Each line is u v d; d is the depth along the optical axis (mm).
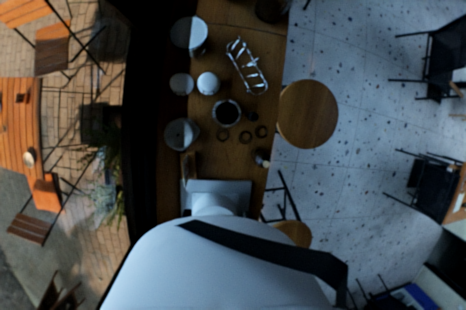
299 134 841
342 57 1485
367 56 1496
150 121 438
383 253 2183
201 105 475
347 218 1903
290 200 1233
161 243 54
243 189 523
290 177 1706
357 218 1924
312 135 847
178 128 415
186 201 517
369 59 1505
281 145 1627
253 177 533
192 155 473
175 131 420
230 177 527
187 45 346
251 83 473
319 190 1771
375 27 1427
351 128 1652
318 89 799
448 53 886
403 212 2025
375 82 1564
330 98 814
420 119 1715
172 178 513
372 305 1901
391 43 1476
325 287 2196
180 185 505
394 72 1554
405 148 1780
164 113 471
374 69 1532
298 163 1681
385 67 1534
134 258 51
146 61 370
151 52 368
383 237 2085
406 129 1723
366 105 1612
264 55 458
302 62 1474
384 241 2112
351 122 1638
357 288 2334
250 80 471
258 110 491
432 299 2035
